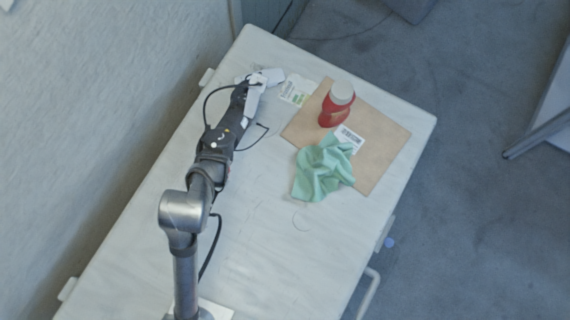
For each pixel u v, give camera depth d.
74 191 1.127
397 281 1.997
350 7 2.357
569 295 1.994
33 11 0.733
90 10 0.855
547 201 2.104
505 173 2.136
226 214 1.188
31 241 1.062
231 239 1.171
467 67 2.278
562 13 2.370
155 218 1.182
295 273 1.152
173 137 1.243
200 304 1.118
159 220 0.762
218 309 1.115
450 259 2.026
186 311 0.920
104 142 1.144
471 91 2.244
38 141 0.905
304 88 1.286
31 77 0.801
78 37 0.862
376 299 1.975
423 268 2.014
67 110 0.942
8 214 0.933
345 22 2.333
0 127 0.793
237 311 1.125
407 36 2.318
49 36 0.792
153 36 1.112
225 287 1.140
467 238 2.052
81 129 1.022
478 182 2.122
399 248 2.035
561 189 2.120
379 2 2.368
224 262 1.156
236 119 1.092
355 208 1.198
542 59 2.297
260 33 1.330
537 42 2.323
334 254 1.166
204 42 1.409
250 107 1.092
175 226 0.767
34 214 1.018
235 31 1.556
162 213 0.757
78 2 0.816
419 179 2.121
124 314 1.118
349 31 2.320
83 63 0.914
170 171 1.216
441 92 2.240
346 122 1.257
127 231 1.172
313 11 2.347
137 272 1.145
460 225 2.067
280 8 1.959
